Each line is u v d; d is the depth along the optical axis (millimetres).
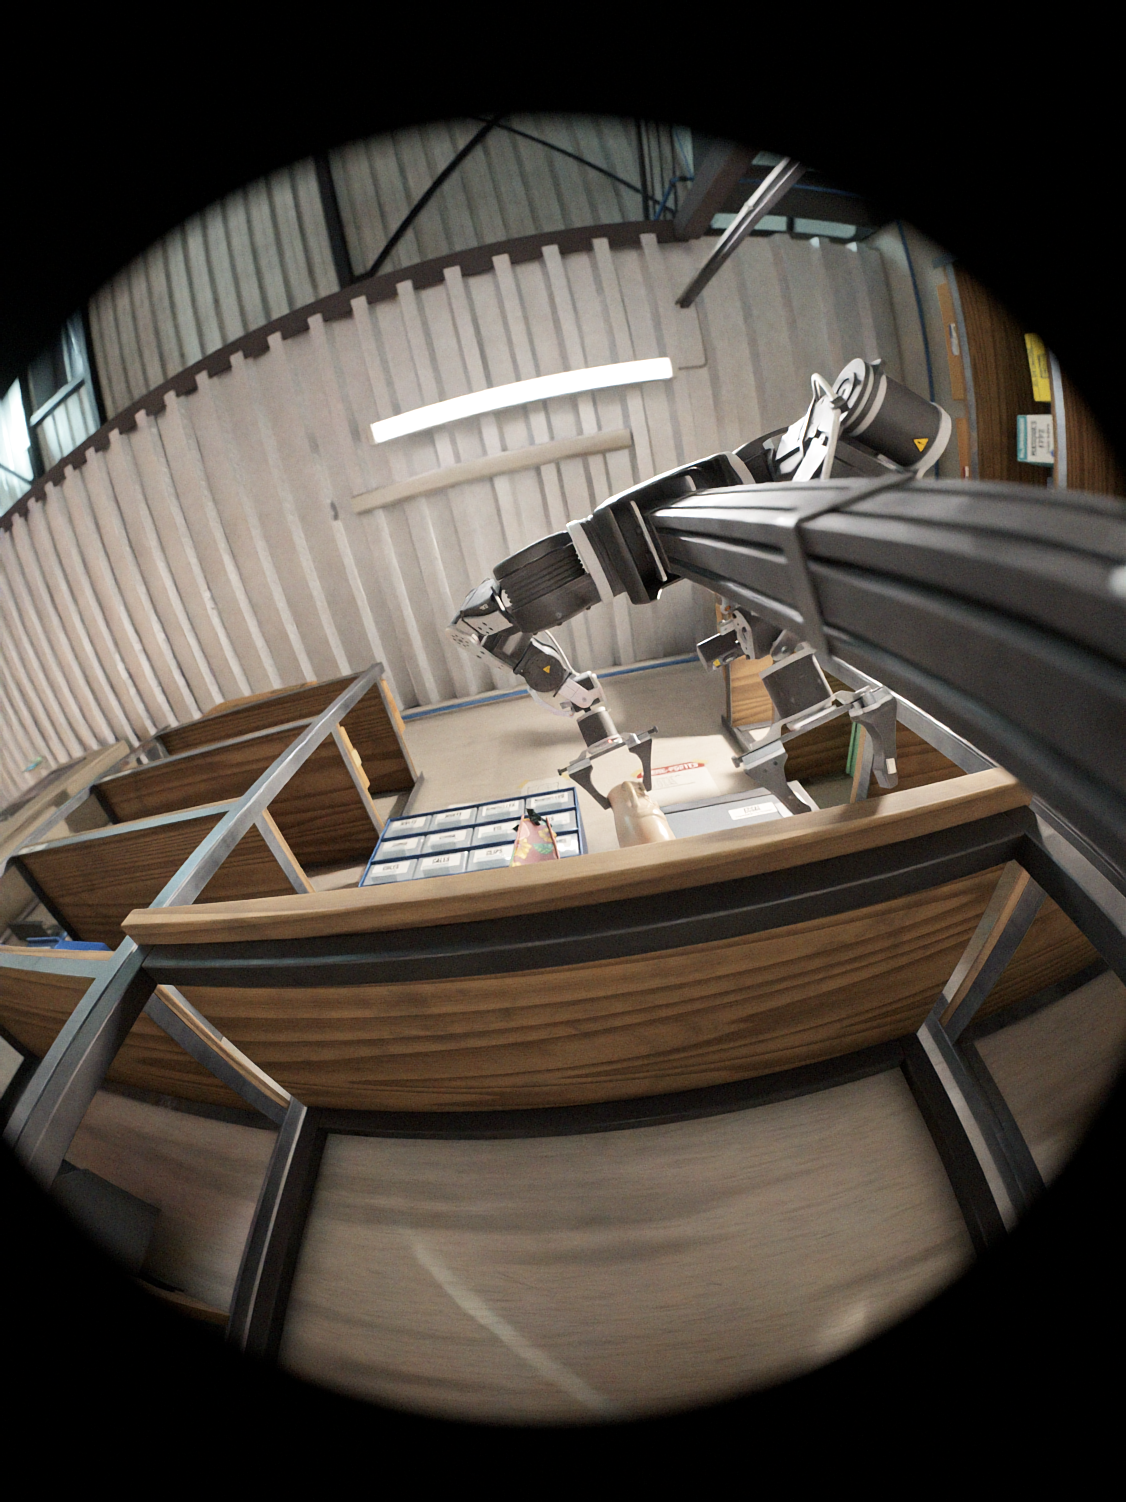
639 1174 535
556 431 1777
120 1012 366
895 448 264
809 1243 393
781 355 1555
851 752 882
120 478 1732
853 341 1475
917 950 442
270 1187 543
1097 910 229
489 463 1714
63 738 2493
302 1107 690
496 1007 467
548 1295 411
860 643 167
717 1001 467
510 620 581
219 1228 489
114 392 3008
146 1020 531
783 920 352
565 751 1643
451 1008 470
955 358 932
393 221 2511
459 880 400
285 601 2124
